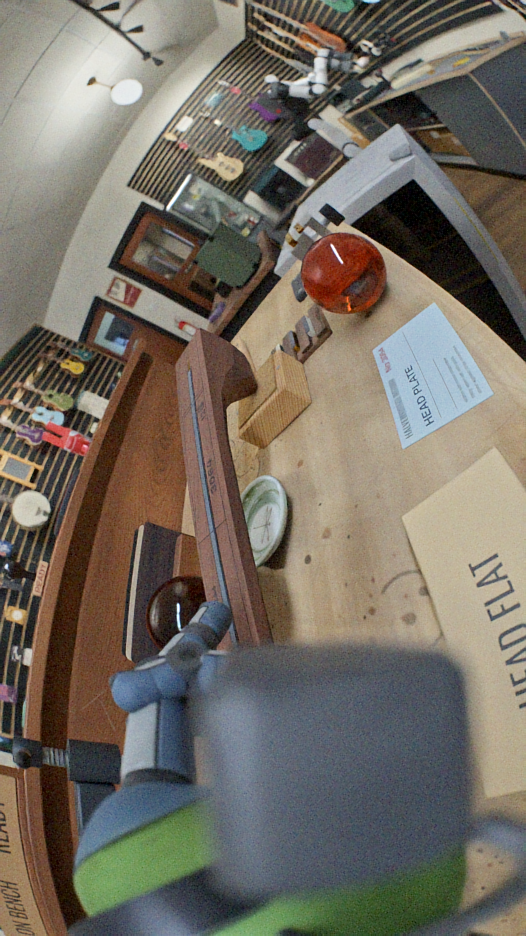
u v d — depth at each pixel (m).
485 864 0.060
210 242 1.258
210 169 3.054
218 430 0.251
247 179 3.224
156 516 0.518
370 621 0.196
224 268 1.374
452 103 0.819
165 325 4.871
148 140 2.577
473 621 0.126
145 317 4.705
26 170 1.407
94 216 3.274
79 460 2.433
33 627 1.563
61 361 2.671
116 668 0.345
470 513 0.148
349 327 0.341
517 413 0.161
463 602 0.134
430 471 0.201
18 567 0.368
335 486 0.272
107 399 2.963
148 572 0.358
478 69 0.469
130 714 0.084
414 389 0.234
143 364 0.698
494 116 0.699
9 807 0.145
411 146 0.450
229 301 1.633
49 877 0.094
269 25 0.996
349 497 0.254
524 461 0.150
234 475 0.239
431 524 0.164
